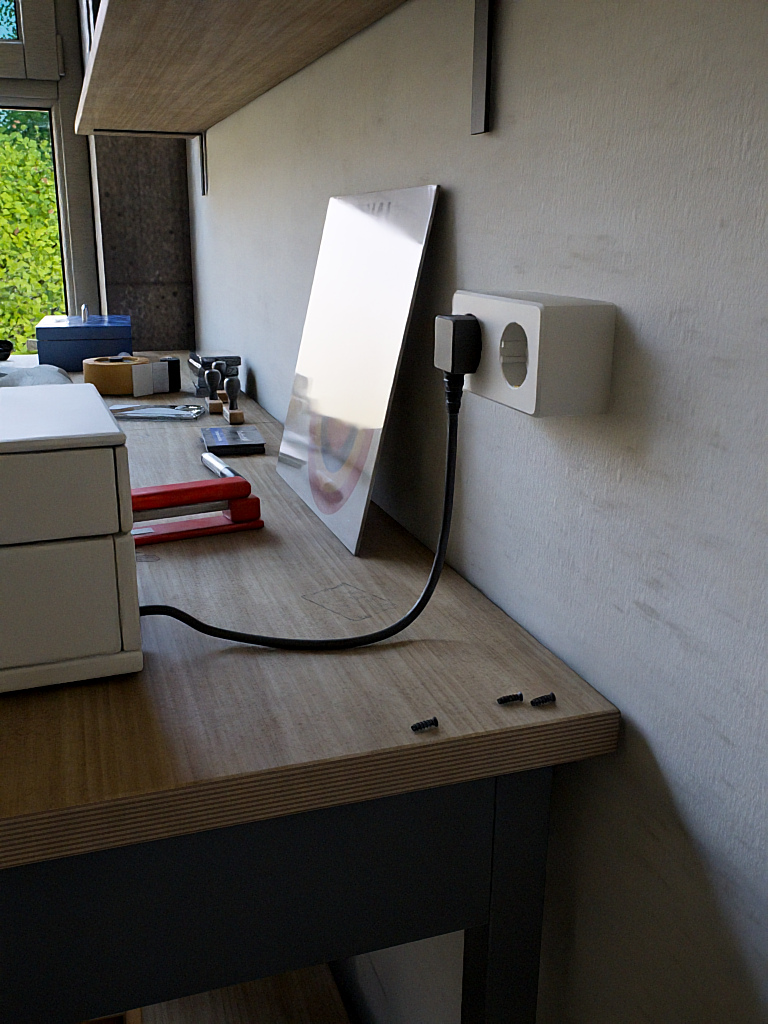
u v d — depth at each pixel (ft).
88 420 1.890
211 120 5.417
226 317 5.941
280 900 1.804
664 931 1.799
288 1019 3.855
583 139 1.836
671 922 1.774
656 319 1.660
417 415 2.838
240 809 1.607
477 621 2.234
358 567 2.586
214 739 1.704
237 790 1.595
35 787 1.552
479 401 2.403
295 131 3.929
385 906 1.891
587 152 1.826
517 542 2.263
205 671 1.967
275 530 2.900
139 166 6.941
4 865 1.496
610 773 1.941
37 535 1.770
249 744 1.688
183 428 4.384
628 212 1.714
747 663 1.507
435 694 1.878
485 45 2.137
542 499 2.123
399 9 2.699
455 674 1.964
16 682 1.830
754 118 1.390
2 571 1.763
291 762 1.632
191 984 1.791
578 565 1.994
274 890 1.794
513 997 2.077
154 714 1.790
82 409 2.005
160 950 1.748
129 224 7.028
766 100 1.364
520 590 2.269
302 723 1.762
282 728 1.744
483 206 2.285
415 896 1.909
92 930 1.690
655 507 1.711
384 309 2.702
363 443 2.719
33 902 1.637
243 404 5.006
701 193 1.517
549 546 2.110
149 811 1.552
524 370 1.927
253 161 4.774
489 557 2.425
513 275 2.166
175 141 6.974
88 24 4.035
